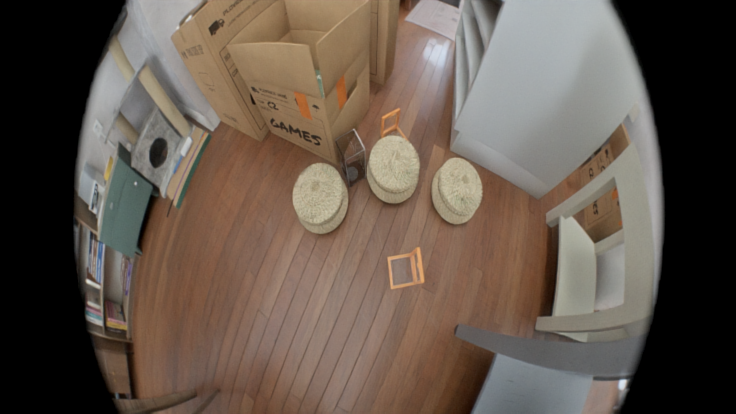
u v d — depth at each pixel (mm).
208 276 616
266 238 668
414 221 686
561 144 417
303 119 590
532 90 367
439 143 782
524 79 360
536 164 567
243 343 551
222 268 630
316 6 495
